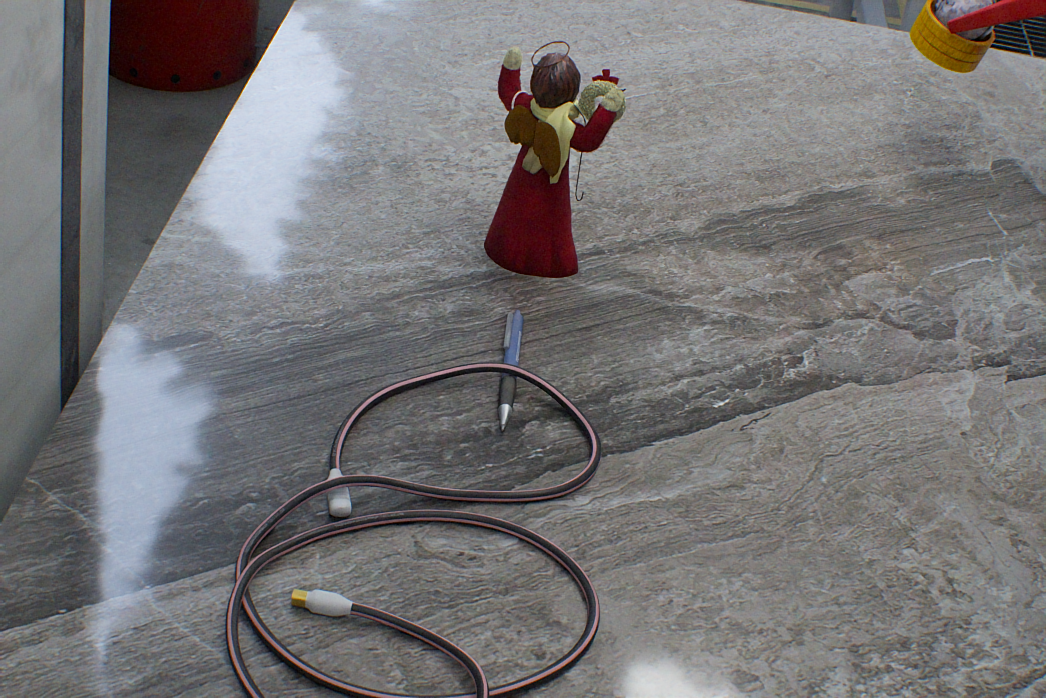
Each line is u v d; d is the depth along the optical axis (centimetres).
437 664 106.2
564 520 118.3
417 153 155.3
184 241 139.6
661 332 137.6
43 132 129.5
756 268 146.9
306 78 164.0
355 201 147.5
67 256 139.5
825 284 146.3
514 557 114.8
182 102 339.8
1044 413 135.3
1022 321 145.7
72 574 108.2
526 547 115.7
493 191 151.6
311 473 118.9
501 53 173.2
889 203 158.9
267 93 160.8
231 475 117.7
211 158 150.3
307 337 131.3
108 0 147.9
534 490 119.3
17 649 102.6
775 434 128.9
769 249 149.7
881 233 154.3
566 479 121.8
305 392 126.0
